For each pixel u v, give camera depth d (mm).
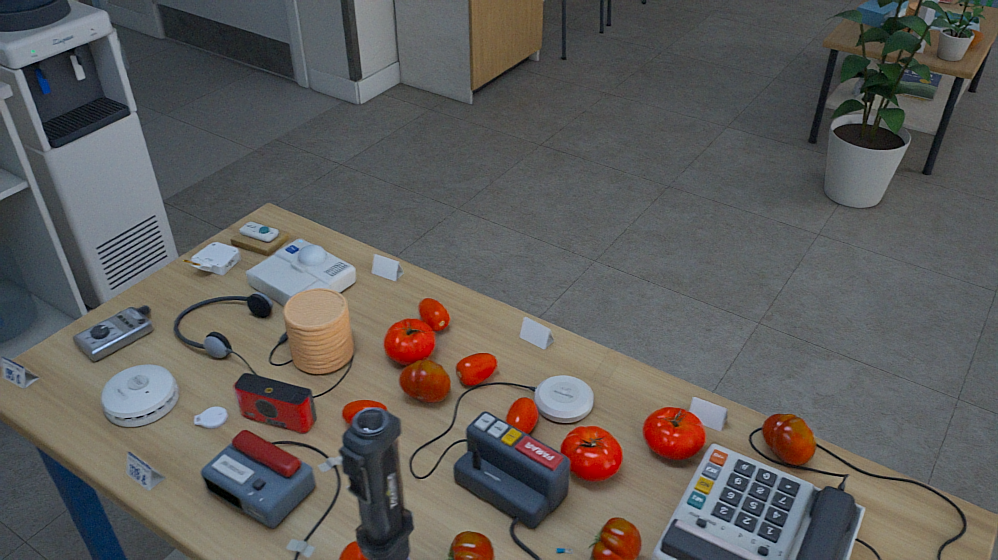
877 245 3081
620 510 1163
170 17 4471
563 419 1276
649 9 4919
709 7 4941
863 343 2670
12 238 2553
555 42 4547
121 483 1202
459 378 1342
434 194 3364
